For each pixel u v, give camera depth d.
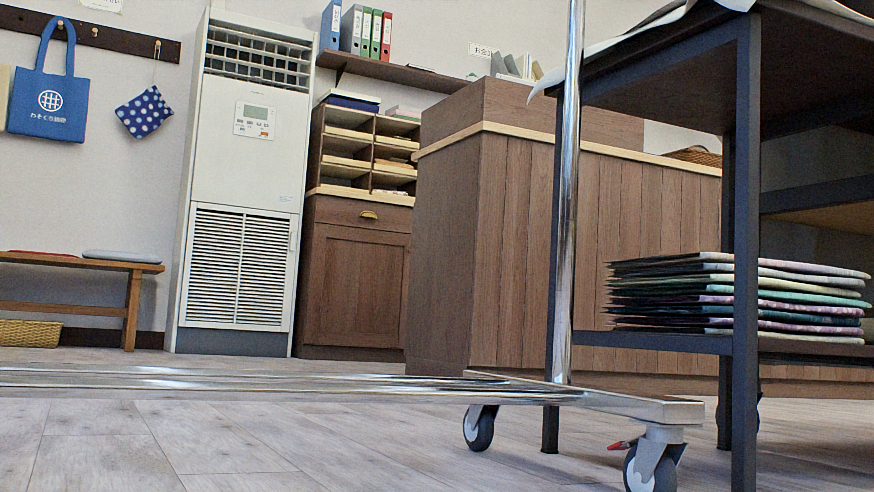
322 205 3.912
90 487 0.770
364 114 4.205
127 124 3.869
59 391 0.640
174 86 4.061
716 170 2.943
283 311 3.856
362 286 3.982
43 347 3.358
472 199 2.519
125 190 3.909
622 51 1.094
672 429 0.787
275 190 3.888
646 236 2.780
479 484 0.908
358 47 4.287
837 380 3.180
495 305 2.471
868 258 1.660
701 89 1.197
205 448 1.041
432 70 4.468
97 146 3.867
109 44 3.909
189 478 0.841
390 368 3.464
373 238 4.024
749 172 0.881
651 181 2.812
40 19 3.775
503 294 2.488
